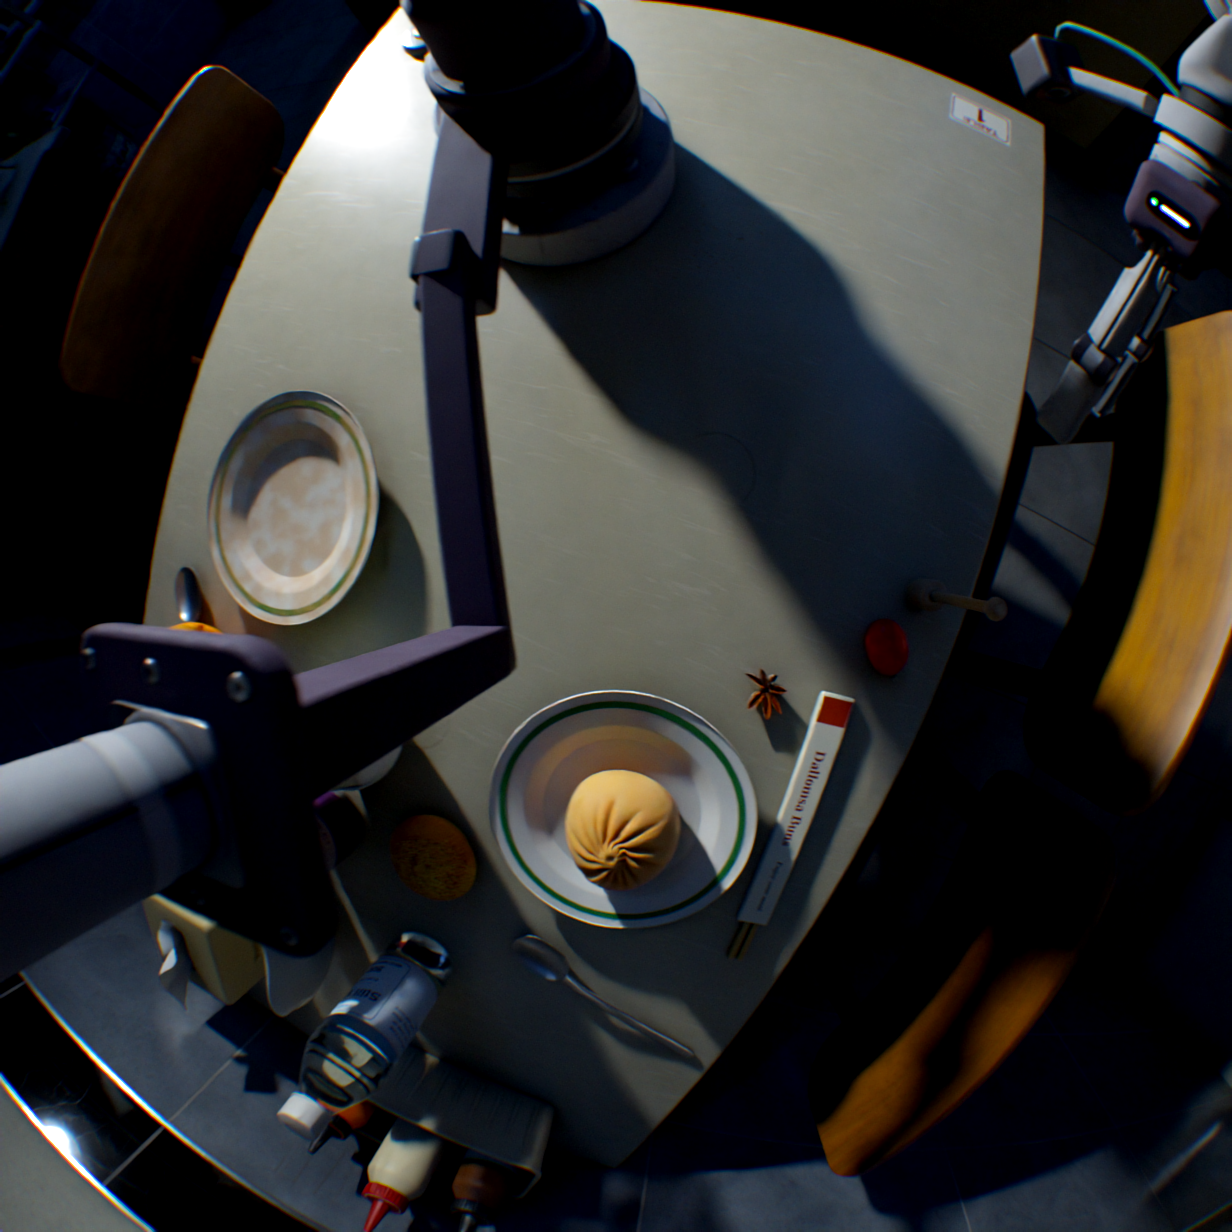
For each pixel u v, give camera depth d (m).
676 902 0.363
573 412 0.368
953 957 0.402
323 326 0.396
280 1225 0.216
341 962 0.440
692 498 0.359
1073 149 0.784
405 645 0.181
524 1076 0.417
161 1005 0.393
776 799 0.362
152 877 0.059
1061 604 0.963
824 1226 0.335
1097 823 0.960
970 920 0.404
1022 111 0.774
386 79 0.375
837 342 0.336
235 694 0.071
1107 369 0.130
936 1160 0.427
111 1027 0.320
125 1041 0.317
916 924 1.054
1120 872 0.946
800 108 0.322
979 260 0.311
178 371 0.556
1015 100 0.754
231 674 0.072
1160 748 0.266
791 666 0.356
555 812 0.384
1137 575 0.353
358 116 0.382
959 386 0.323
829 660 0.351
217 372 0.419
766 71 0.322
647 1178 0.410
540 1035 0.409
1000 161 0.295
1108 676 0.351
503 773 0.375
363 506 0.382
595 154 0.267
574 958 0.396
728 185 0.338
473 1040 0.422
